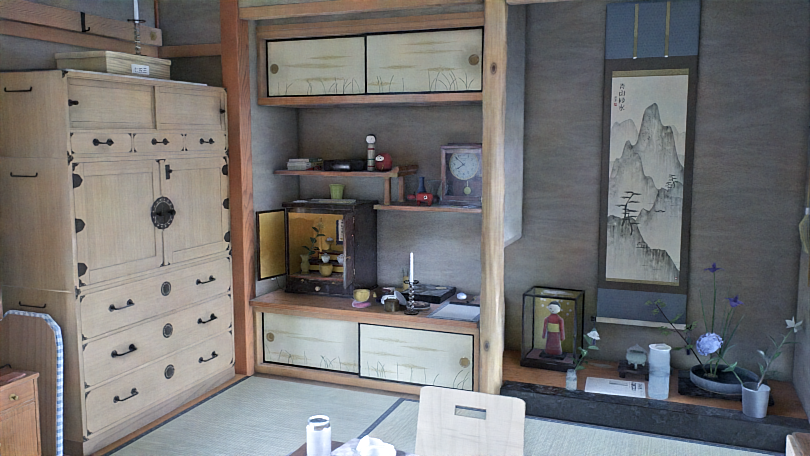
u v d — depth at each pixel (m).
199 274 3.569
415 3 3.353
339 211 3.943
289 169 4.116
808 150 3.327
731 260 3.528
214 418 3.335
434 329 3.560
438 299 3.813
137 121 3.150
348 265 3.762
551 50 3.733
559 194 3.802
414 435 3.141
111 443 3.067
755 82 3.401
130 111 3.108
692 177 3.528
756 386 3.115
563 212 3.805
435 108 4.004
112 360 3.043
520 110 3.732
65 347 2.893
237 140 3.784
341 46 3.747
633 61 3.570
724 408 3.148
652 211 3.618
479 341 3.492
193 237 3.518
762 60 3.380
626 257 3.690
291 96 3.891
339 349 3.836
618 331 3.770
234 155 3.801
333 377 3.808
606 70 3.621
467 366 3.536
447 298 3.936
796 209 3.398
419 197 3.820
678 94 3.511
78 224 2.838
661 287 3.643
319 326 3.866
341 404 3.505
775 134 3.395
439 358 3.589
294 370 3.895
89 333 2.918
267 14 3.651
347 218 3.730
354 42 3.717
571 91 3.719
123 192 3.065
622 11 3.563
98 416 2.984
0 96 2.867
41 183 2.839
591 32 3.649
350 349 3.811
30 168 2.852
